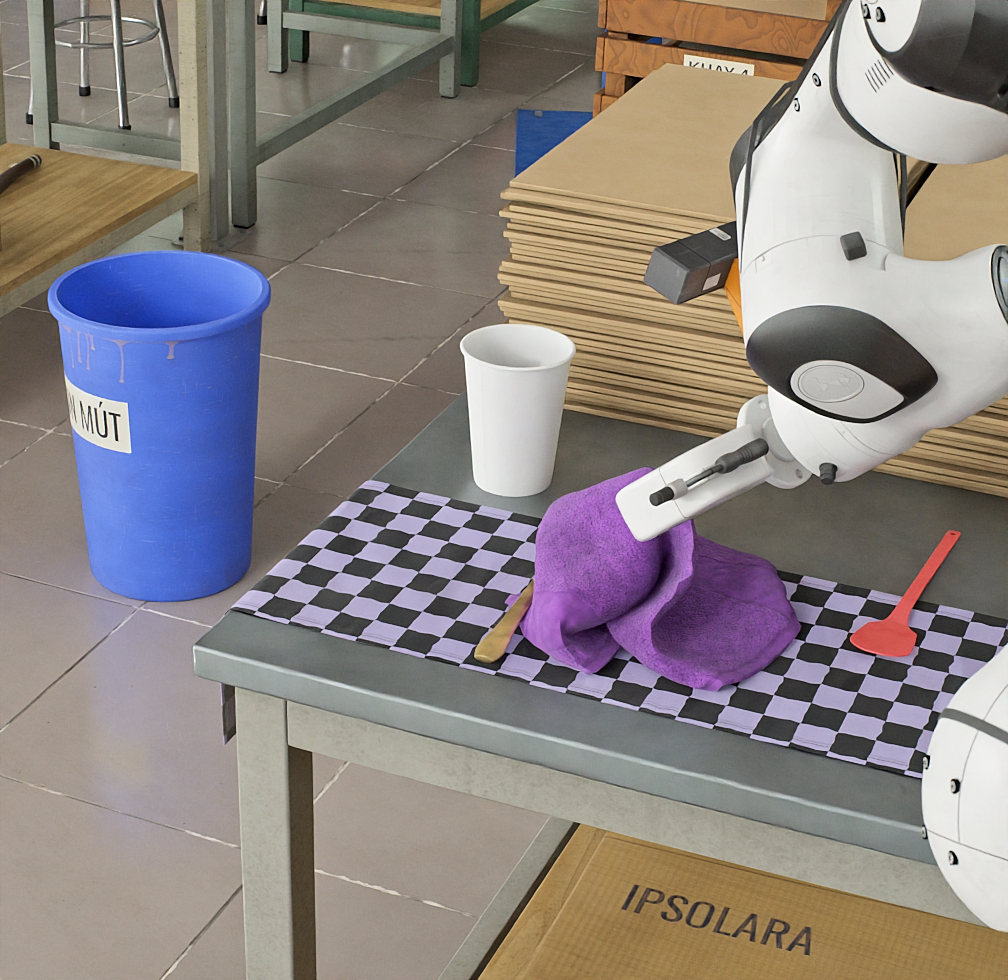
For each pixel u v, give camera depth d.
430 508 1.585
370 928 2.316
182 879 2.378
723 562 1.508
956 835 0.735
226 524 2.912
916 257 1.589
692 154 1.772
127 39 5.521
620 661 1.401
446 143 4.803
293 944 1.513
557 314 1.713
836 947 1.946
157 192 3.908
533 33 5.698
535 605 1.402
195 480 2.842
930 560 1.534
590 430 1.718
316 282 4.013
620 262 1.680
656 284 1.305
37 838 2.432
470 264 4.125
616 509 1.430
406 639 1.416
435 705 1.347
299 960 1.529
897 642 1.427
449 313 3.899
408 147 4.767
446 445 1.683
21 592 2.935
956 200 1.713
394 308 3.911
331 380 3.614
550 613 1.384
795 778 1.288
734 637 1.420
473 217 4.366
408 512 1.578
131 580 2.915
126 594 2.931
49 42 4.266
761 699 1.366
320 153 4.708
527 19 5.830
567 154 1.758
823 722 1.343
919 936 1.963
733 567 1.498
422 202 4.439
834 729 1.336
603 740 1.318
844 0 1.109
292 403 3.525
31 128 4.815
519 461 1.592
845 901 2.010
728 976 1.904
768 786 1.280
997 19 0.779
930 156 1.007
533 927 2.015
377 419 3.482
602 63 2.953
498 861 2.434
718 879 2.035
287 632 1.419
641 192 1.679
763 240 1.200
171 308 2.992
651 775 1.302
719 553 1.521
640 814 1.343
